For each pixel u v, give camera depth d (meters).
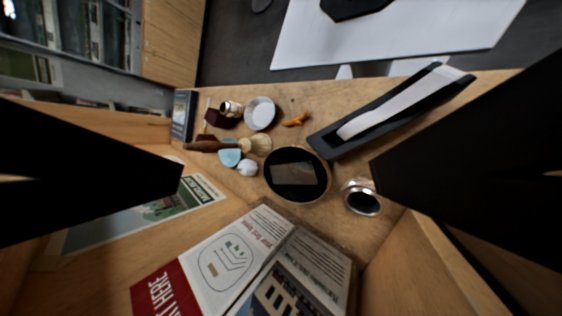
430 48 0.198
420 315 0.083
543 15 0.489
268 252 0.196
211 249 0.187
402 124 0.137
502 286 0.084
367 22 0.244
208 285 0.148
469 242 0.115
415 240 0.120
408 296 0.098
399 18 0.218
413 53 0.209
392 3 0.223
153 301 0.130
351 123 0.140
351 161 0.197
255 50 1.420
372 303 0.135
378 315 0.118
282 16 1.197
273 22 1.261
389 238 0.165
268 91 0.294
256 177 0.324
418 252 0.110
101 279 0.155
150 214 0.257
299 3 0.327
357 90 0.190
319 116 0.225
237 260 0.179
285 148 0.242
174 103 0.596
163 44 1.763
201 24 1.982
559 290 0.066
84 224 0.214
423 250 0.106
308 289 0.150
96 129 0.532
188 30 1.897
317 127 0.227
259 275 0.154
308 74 1.057
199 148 0.188
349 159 0.198
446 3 0.188
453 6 0.184
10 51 1.270
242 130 0.353
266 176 0.273
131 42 1.564
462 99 0.134
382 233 0.176
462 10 0.179
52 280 0.147
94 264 0.167
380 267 0.153
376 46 0.237
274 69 0.381
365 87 0.184
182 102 0.534
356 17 0.254
